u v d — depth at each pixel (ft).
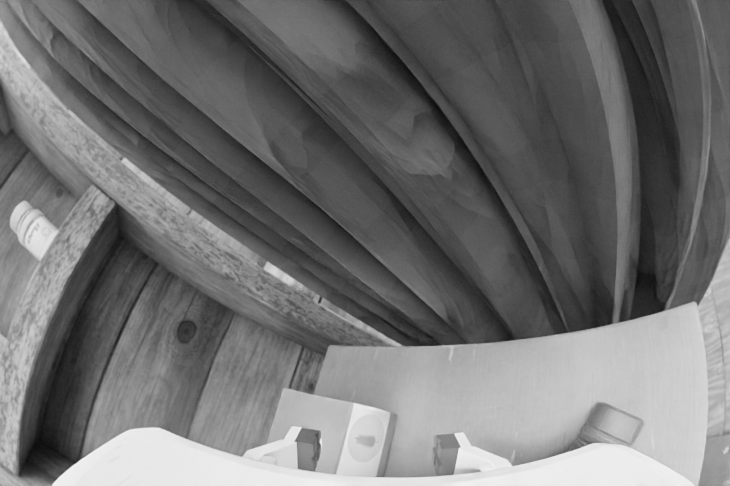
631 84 0.314
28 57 0.381
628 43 0.254
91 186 0.732
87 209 0.709
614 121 0.284
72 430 0.616
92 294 0.952
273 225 0.917
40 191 0.787
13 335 0.372
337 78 0.389
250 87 0.464
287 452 0.326
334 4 0.346
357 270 0.871
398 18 0.336
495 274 0.695
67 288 0.614
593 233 0.507
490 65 0.362
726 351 1.007
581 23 0.198
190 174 0.790
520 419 0.599
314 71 0.374
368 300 1.214
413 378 0.924
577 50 0.229
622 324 0.539
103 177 0.769
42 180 0.798
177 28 0.355
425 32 0.341
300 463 0.339
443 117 0.497
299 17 0.329
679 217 0.371
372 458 0.721
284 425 0.855
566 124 0.359
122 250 1.127
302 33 0.342
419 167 0.500
